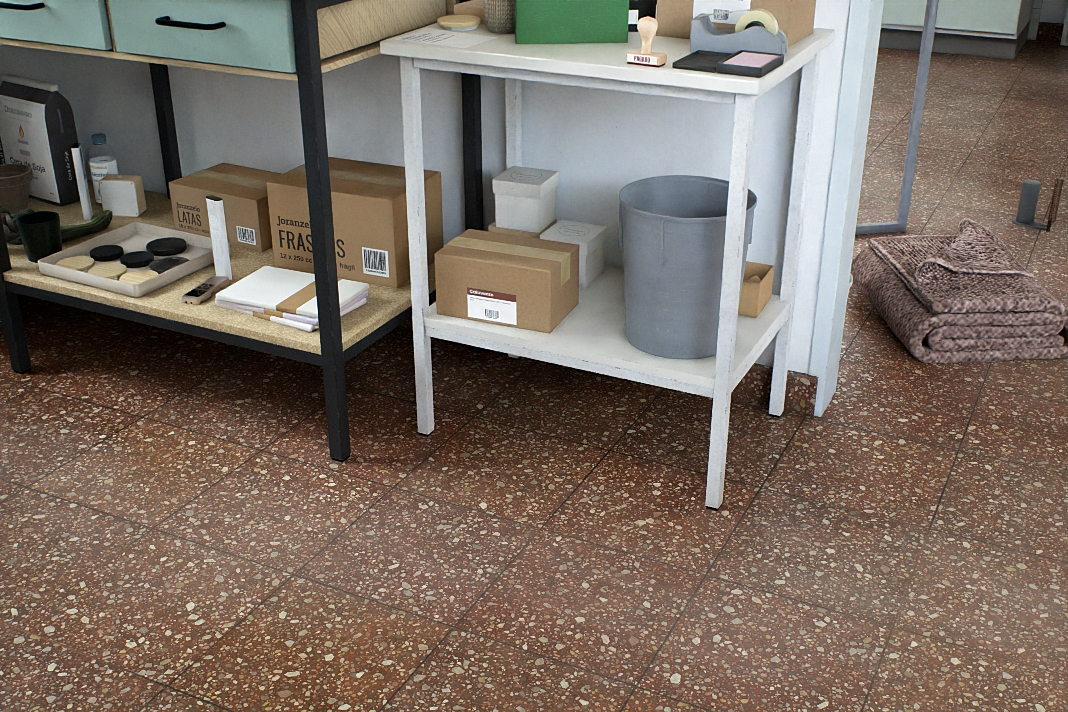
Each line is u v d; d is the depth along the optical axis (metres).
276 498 2.222
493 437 2.424
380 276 2.496
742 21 1.945
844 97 2.218
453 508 2.191
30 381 2.647
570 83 1.979
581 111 2.473
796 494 2.232
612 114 2.445
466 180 2.599
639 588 1.977
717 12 2.043
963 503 2.205
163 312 2.398
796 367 2.484
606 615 1.914
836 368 2.556
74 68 3.060
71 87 3.091
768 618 1.906
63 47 2.235
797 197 2.287
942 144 4.313
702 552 2.067
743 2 2.015
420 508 2.191
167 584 1.987
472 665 1.807
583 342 2.211
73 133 2.933
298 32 1.982
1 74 3.186
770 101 2.288
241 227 2.683
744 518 2.161
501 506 2.197
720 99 1.876
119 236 2.741
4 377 2.665
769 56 1.894
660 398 2.573
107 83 3.030
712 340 2.138
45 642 1.855
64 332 2.878
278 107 2.818
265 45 2.011
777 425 2.467
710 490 2.168
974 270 2.797
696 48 1.970
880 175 3.985
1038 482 2.269
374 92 2.682
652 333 2.139
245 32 2.019
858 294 3.082
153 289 2.477
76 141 2.945
